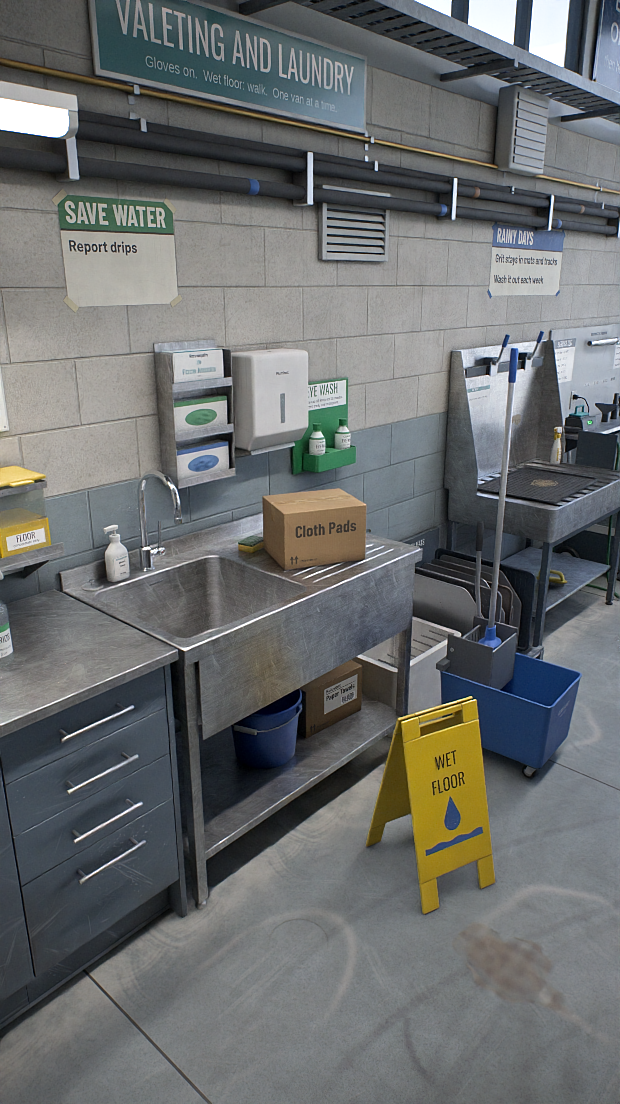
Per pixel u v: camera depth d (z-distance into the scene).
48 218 2.092
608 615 4.349
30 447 2.202
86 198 2.160
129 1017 1.970
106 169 2.118
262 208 2.645
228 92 2.419
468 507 3.869
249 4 2.455
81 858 1.932
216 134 2.390
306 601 2.317
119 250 2.272
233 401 2.707
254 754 2.623
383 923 2.258
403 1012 1.982
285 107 2.603
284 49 2.545
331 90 2.742
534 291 4.204
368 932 2.226
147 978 2.080
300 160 2.642
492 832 2.631
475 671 2.947
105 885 2.014
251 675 2.212
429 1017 1.968
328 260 2.945
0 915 1.787
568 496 3.826
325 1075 1.824
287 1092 1.786
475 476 3.794
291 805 2.770
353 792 2.840
